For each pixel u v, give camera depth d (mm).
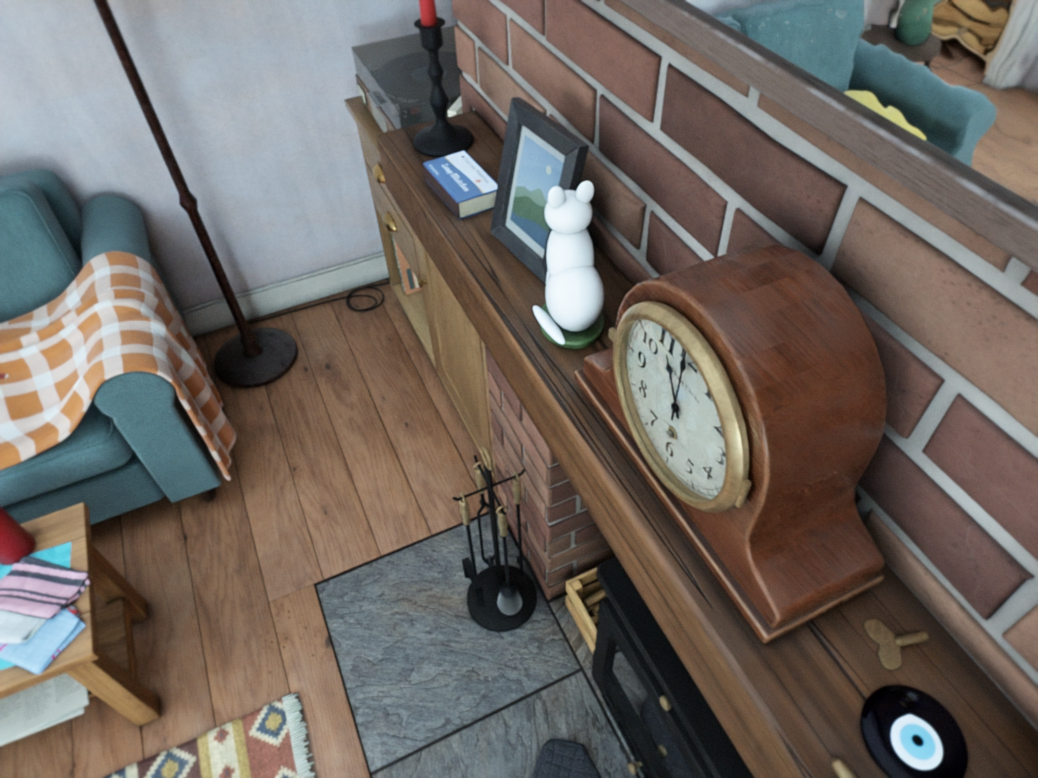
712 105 585
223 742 1668
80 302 1867
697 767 1140
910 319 472
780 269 498
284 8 2029
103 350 1676
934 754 482
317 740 1672
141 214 2184
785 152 527
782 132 529
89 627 1422
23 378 1734
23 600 1431
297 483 2165
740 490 487
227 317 2619
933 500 507
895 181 446
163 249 2355
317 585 1939
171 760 1645
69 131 2004
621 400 612
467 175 949
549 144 757
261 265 2552
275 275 2605
